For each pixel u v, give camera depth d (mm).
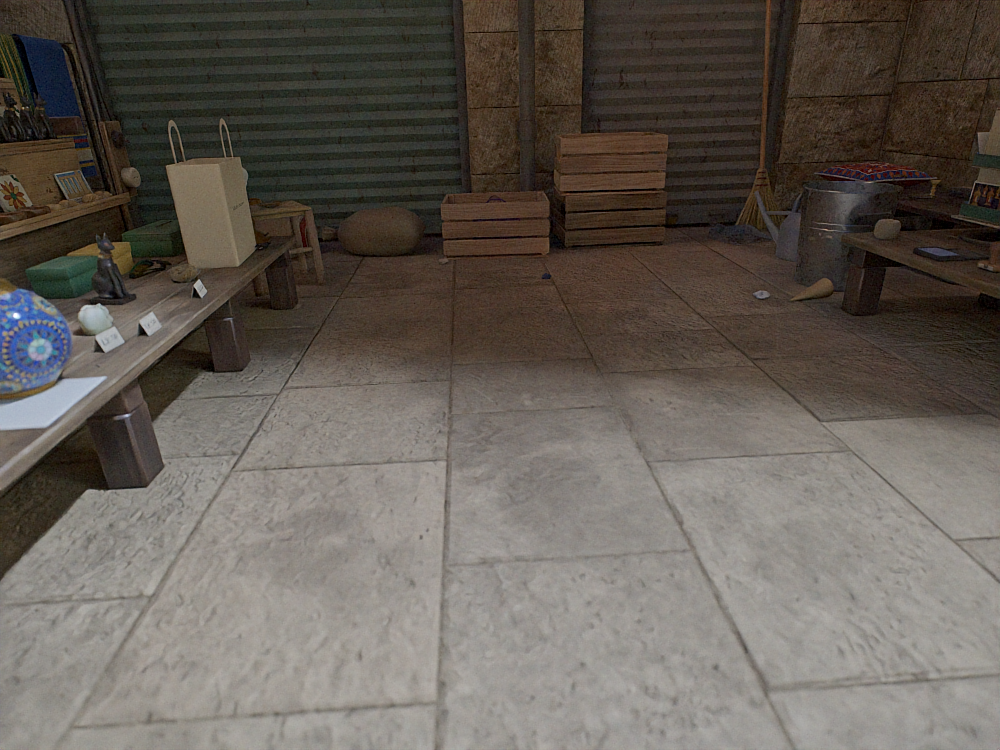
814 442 1327
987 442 1307
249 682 812
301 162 3419
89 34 3075
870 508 1112
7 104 1916
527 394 1585
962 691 770
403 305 2319
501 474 1249
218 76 3219
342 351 1902
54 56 2790
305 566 1015
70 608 944
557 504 1151
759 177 3305
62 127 2161
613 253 2996
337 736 739
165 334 1328
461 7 3116
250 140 3348
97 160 3133
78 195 2144
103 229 2138
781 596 924
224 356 1754
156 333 1336
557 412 1489
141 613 937
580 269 2733
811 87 3285
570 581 966
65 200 1975
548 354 1830
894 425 1385
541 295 2386
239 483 1247
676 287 2432
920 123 3129
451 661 834
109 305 1542
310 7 3125
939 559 987
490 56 3142
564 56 3160
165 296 1602
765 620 883
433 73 3275
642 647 846
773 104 3381
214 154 3369
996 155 1799
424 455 1325
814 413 1449
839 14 3152
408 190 3505
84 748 735
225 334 1728
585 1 3136
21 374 1009
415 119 3352
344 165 3428
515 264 2852
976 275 1563
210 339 1732
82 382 1101
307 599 947
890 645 837
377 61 3244
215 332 1724
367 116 3337
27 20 2971
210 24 3125
